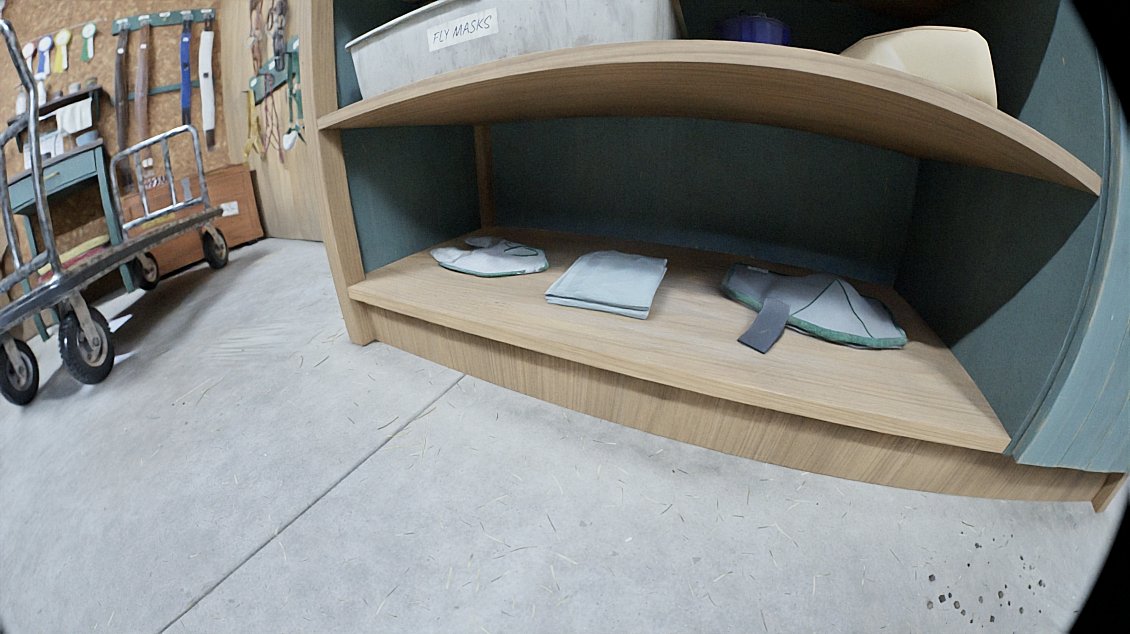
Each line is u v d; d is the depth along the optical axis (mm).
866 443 256
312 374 522
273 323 702
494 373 486
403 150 615
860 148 426
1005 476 142
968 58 99
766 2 393
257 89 1250
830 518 246
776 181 541
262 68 1167
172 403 420
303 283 945
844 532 226
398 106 369
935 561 147
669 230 691
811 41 388
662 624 199
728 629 182
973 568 109
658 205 681
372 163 562
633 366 336
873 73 134
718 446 354
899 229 435
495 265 571
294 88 1127
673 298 458
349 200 514
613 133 660
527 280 535
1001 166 142
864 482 269
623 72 256
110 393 411
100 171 790
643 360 331
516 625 209
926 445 213
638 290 428
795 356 316
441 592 233
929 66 143
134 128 1071
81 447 263
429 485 339
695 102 383
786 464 317
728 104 361
